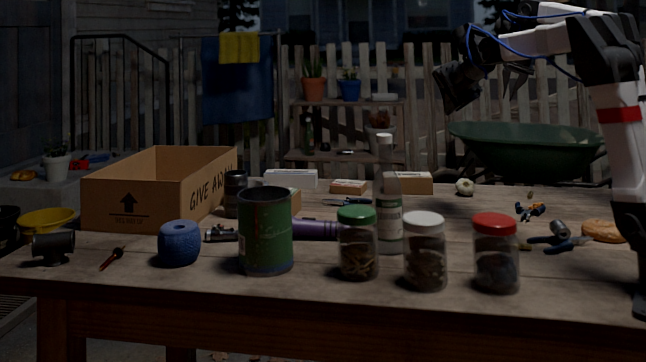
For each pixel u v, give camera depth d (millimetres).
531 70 1522
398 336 970
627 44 1010
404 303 924
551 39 1084
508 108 3910
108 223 1295
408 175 1528
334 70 4185
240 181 1362
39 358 1107
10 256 1170
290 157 3544
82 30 4632
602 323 852
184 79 4468
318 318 943
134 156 1549
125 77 4581
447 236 1209
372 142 3503
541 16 1478
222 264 1098
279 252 1045
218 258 1127
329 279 1020
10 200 3398
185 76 4468
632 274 1007
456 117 7524
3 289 1076
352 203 1447
